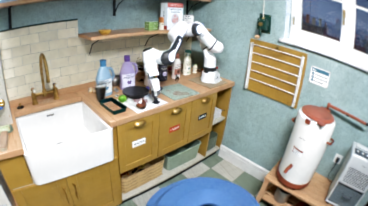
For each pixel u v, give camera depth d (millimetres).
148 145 1660
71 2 1562
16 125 1280
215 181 1102
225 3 1953
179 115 1758
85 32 1722
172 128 1757
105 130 1361
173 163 2053
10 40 1371
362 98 1021
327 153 1350
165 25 1899
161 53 1497
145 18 2009
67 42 1653
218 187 1058
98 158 1382
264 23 1600
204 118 1987
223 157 2392
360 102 1041
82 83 1848
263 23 1608
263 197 1604
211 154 2448
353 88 1089
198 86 1963
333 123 1091
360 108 1045
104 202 1592
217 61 2225
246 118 2069
